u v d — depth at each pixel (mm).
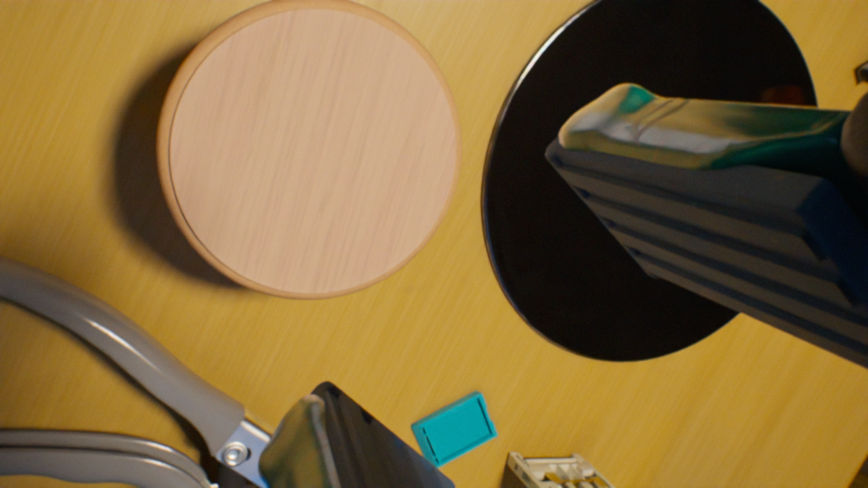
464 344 377
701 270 83
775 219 60
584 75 354
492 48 337
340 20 250
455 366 379
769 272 68
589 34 348
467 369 382
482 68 339
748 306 80
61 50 280
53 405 316
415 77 264
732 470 469
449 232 356
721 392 447
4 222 290
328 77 254
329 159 262
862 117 56
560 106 354
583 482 391
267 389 347
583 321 394
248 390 344
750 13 375
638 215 85
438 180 278
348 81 257
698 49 371
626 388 421
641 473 444
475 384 386
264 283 267
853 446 503
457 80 336
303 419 87
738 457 468
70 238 300
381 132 266
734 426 459
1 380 306
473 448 391
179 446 341
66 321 281
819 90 407
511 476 411
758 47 382
